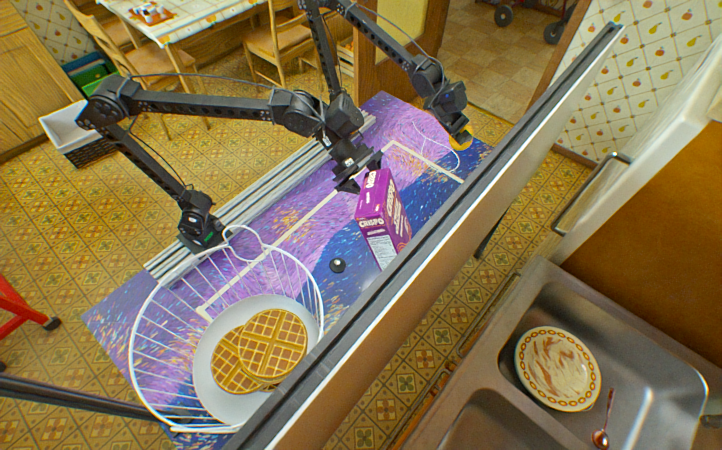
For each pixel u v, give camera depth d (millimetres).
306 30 2531
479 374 840
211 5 2135
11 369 1680
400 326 729
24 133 2399
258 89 2843
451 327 1792
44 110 2411
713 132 599
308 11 1094
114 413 672
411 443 761
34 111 2373
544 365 990
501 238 2090
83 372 1672
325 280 1139
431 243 561
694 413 808
